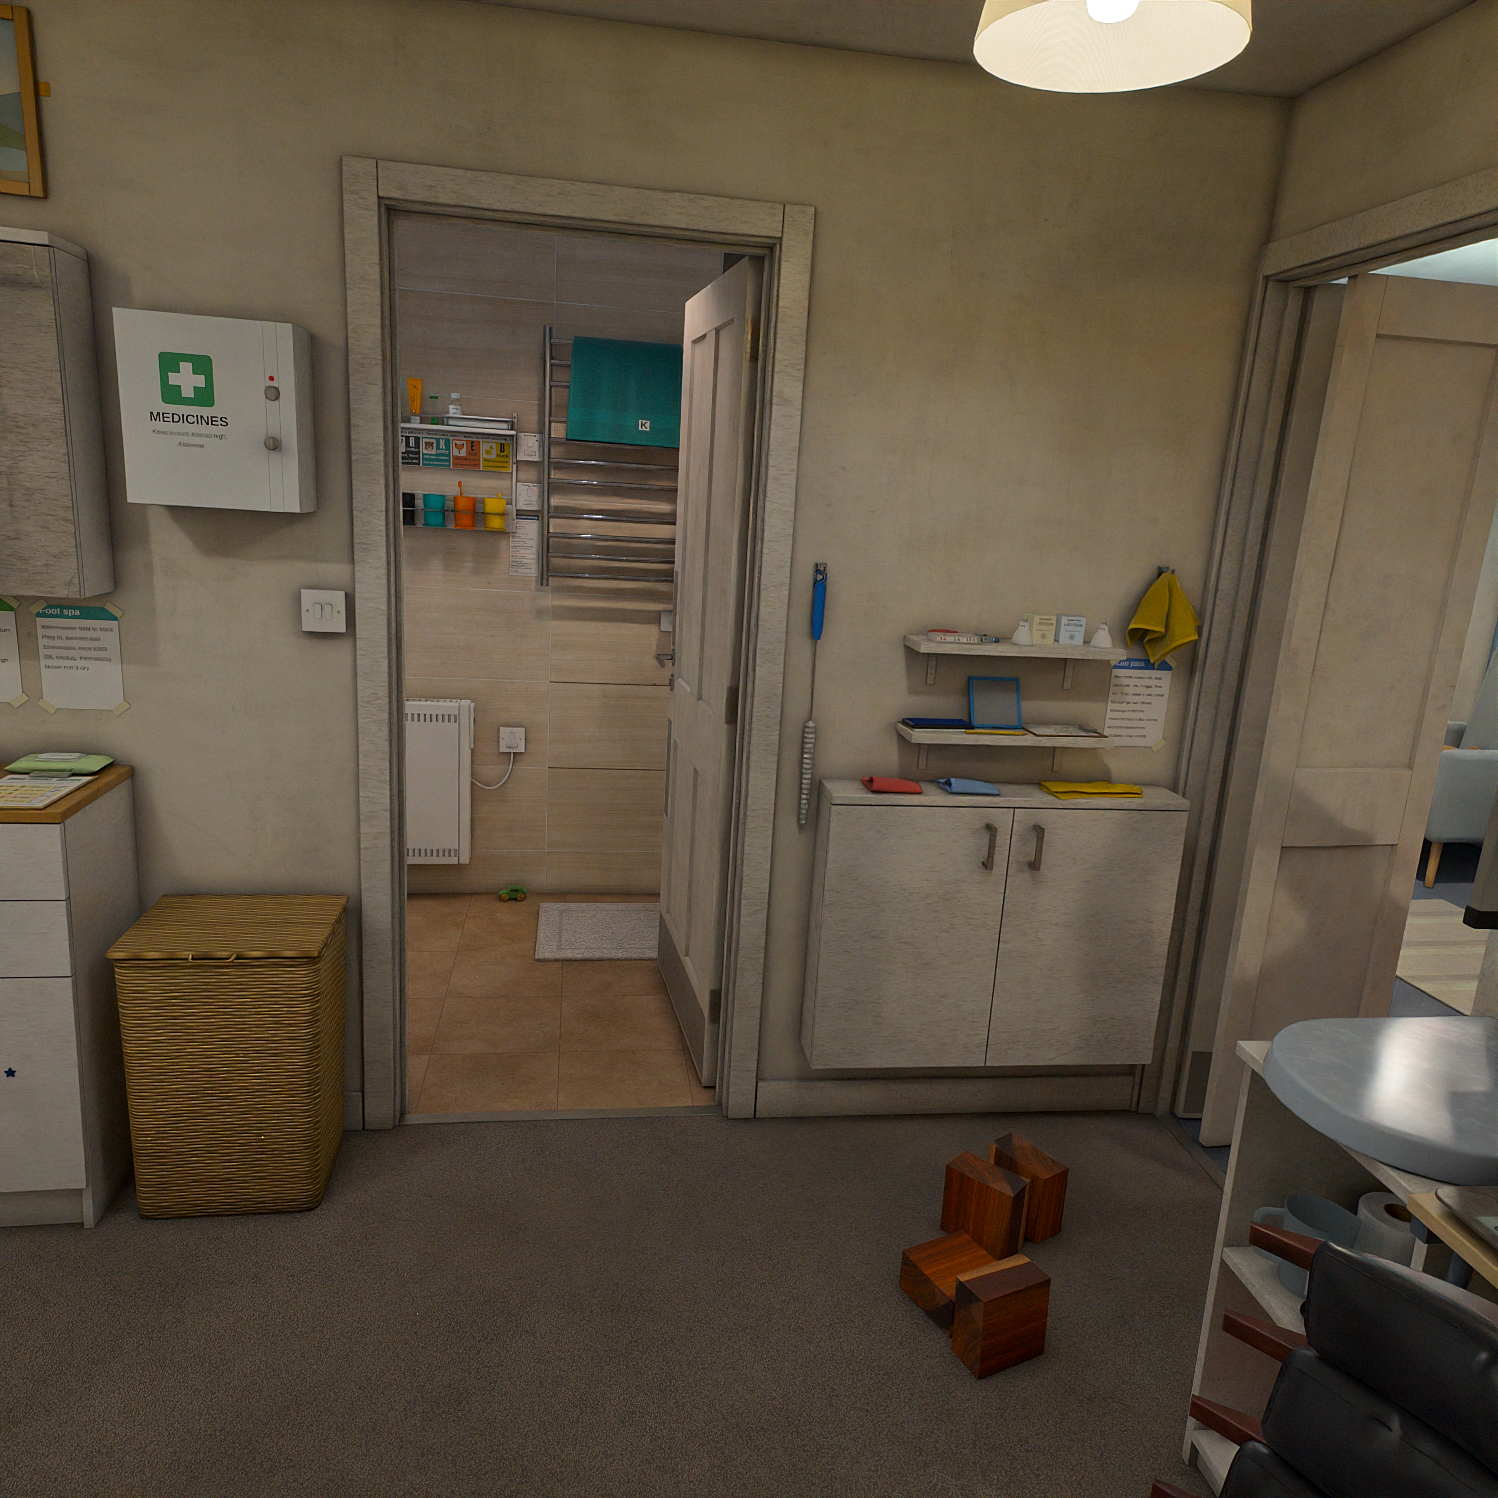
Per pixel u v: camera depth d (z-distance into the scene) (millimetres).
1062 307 2435
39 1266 2164
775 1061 2766
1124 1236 2429
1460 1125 1429
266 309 2217
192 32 2097
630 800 4127
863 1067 2646
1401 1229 1690
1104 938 2657
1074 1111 2905
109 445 2235
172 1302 2088
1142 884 2637
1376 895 2727
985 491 2506
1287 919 2679
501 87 2186
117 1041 2353
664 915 3475
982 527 2524
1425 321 2377
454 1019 3182
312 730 2419
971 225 2369
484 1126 2679
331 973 2350
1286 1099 1530
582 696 4011
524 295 3676
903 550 2510
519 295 3674
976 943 2612
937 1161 2650
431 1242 2276
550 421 3698
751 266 2443
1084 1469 1849
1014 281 2408
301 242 2199
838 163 2303
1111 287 2440
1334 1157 1768
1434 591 2558
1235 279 2475
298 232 2194
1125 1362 2079
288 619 2358
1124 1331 2155
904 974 2604
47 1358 1954
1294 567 2577
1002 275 2402
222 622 2341
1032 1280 2041
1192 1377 2056
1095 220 2403
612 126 2229
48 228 2136
